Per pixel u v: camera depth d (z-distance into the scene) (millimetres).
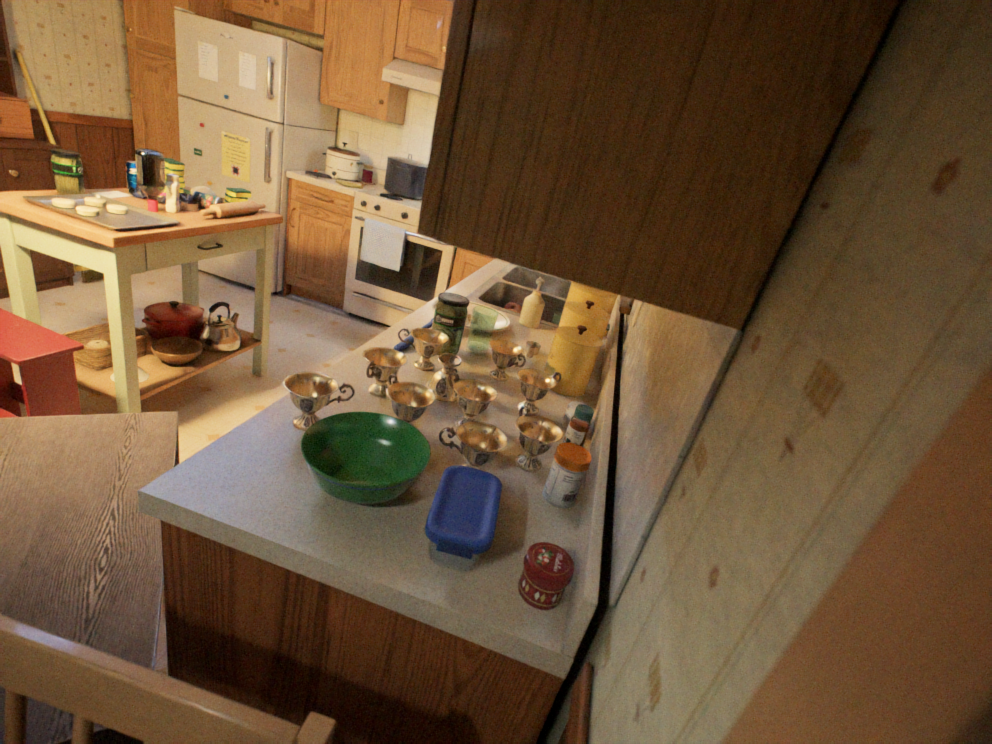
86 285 3281
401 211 3407
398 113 3701
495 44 417
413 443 872
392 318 3722
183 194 2245
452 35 424
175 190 2051
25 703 522
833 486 248
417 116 3787
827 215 359
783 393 335
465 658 693
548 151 437
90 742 518
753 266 431
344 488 721
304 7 3412
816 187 397
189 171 3575
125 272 1795
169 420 1610
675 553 446
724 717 281
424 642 701
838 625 189
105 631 1006
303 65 3355
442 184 471
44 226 1773
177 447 1689
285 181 3536
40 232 1787
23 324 1791
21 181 2782
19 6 2906
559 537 834
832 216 350
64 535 1171
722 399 454
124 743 903
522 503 889
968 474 155
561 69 412
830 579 228
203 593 778
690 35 384
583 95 415
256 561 723
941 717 140
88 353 2074
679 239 437
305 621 746
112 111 3554
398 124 3840
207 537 723
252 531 701
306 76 3416
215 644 819
